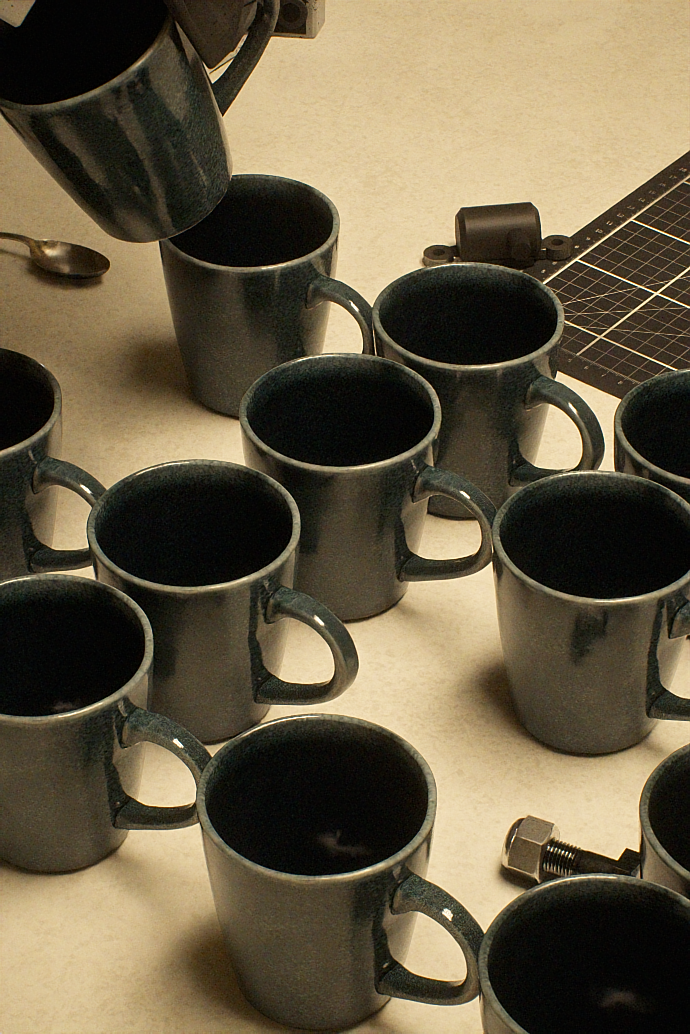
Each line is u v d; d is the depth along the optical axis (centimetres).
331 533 110.7
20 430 116.6
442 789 107.1
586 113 149.5
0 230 139.8
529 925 90.5
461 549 119.1
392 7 159.3
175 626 103.6
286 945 92.9
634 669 104.5
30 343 131.7
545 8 159.3
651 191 142.6
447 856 104.2
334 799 98.7
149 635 100.2
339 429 116.7
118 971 99.5
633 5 159.6
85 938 100.8
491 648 113.8
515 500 106.9
